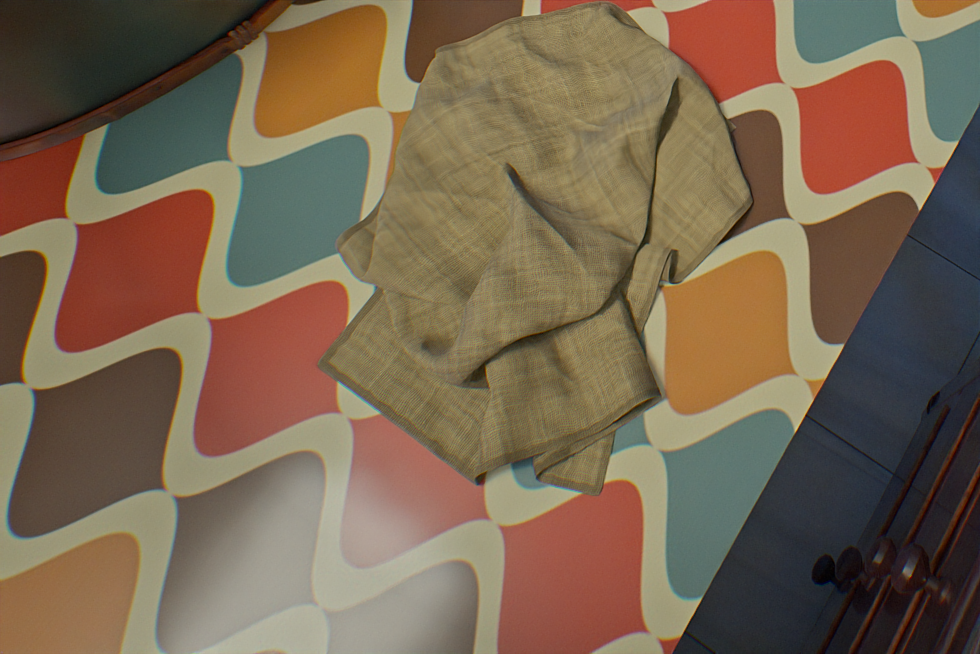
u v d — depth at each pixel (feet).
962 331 5.194
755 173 2.310
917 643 2.441
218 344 2.051
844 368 5.062
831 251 2.245
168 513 1.912
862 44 2.480
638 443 2.037
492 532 1.945
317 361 2.053
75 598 1.840
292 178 2.213
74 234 2.122
